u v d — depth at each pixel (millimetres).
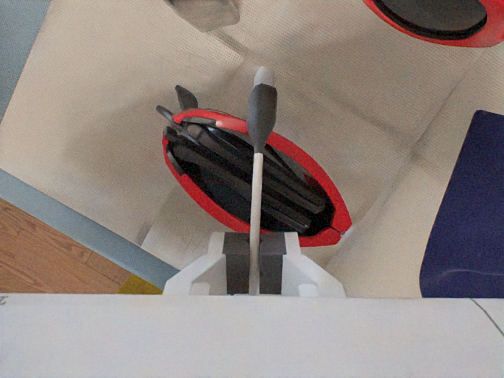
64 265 1279
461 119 256
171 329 96
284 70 257
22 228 1259
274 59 256
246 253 140
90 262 1270
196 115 189
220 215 205
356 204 274
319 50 253
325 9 247
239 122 190
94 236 297
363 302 105
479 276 279
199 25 231
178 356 89
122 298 107
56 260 1277
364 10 245
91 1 255
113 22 257
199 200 201
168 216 285
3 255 1287
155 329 96
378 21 246
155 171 279
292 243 146
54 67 266
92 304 104
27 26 265
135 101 269
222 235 150
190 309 102
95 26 258
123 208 286
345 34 249
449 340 93
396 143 263
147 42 259
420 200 270
